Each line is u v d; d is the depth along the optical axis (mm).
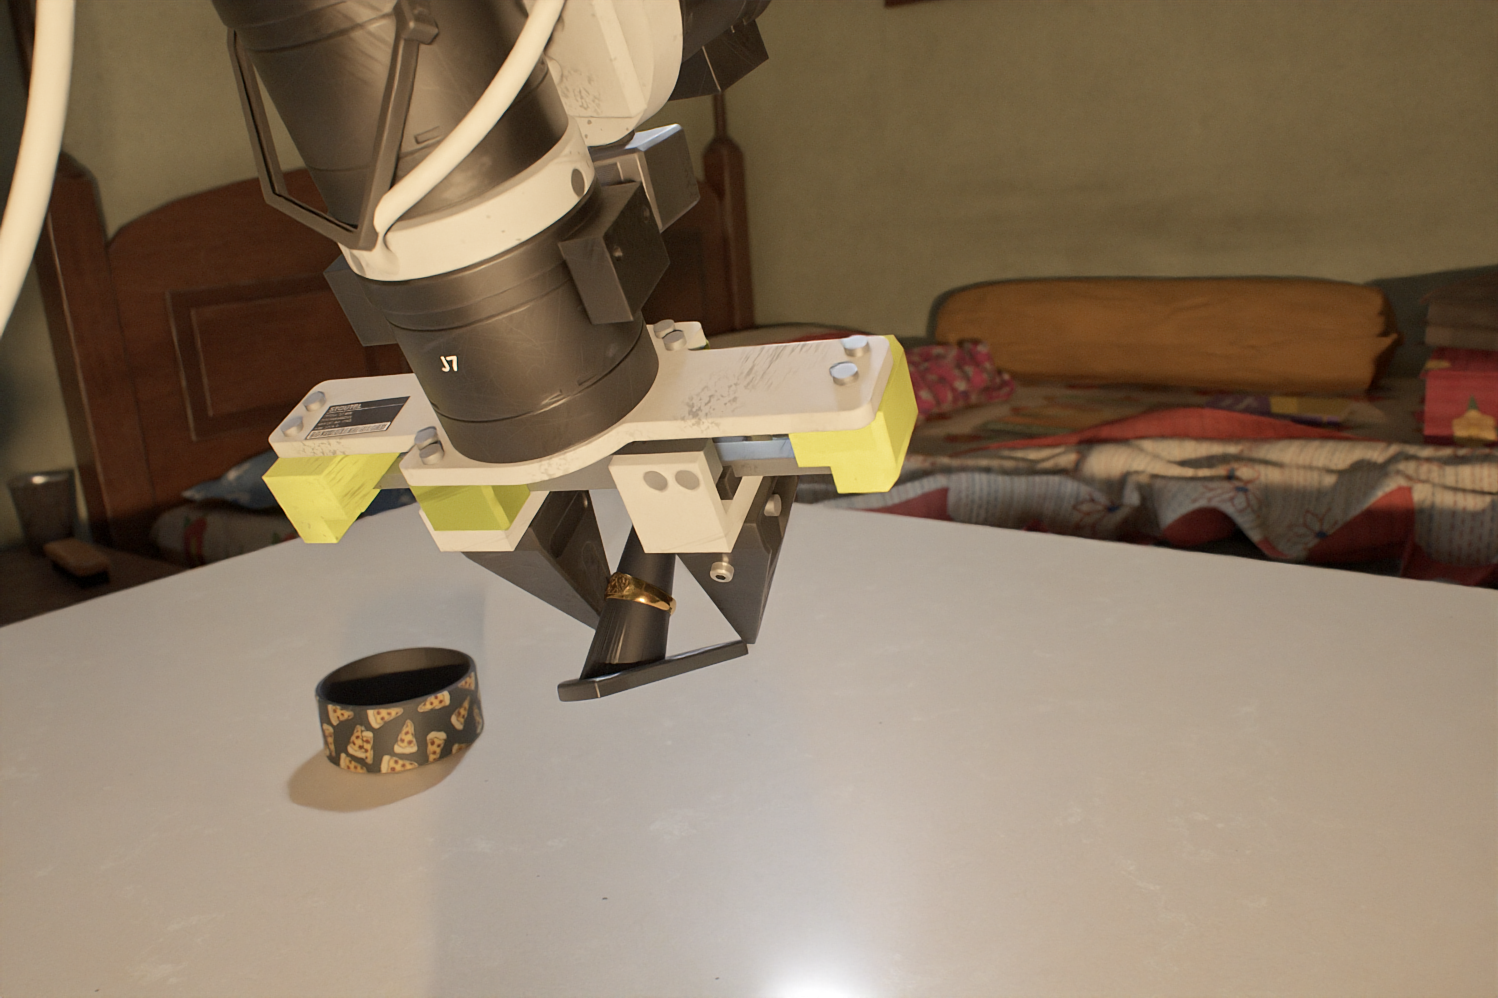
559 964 359
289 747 522
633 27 251
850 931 365
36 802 488
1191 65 2132
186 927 392
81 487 1697
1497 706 474
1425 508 1070
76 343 1611
